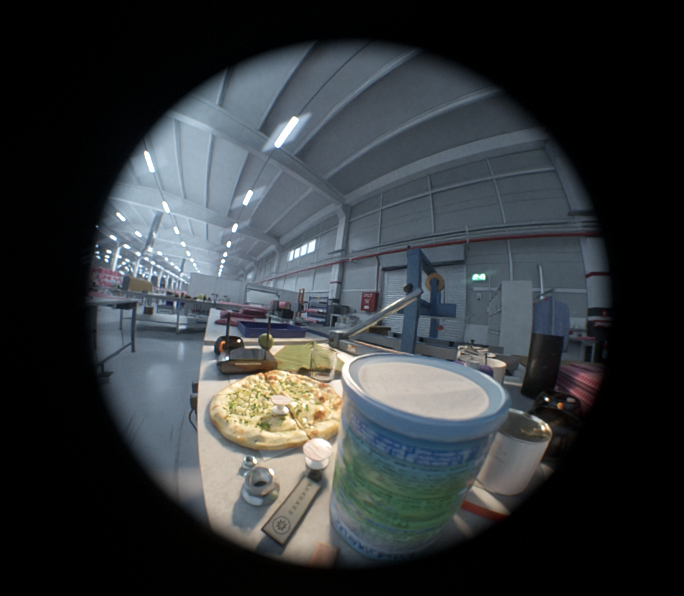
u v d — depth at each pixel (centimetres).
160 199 615.7
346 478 7.8
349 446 8.1
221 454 12.6
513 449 9.1
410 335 85.3
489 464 10.6
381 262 561.2
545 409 15.2
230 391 26.2
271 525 6.3
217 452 12.7
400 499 5.4
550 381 23.7
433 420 5.5
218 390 26.3
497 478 9.0
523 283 151.3
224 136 317.7
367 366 12.9
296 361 55.8
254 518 6.8
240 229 1102.7
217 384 28.3
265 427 19.4
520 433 10.3
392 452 6.0
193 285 547.6
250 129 367.4
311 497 10.2
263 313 197.7
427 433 5.3
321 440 17.7
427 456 5.3
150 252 770.7
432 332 136.3
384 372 11.8
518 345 148.6
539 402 19.5
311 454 15.0
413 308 86.1
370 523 5.6
